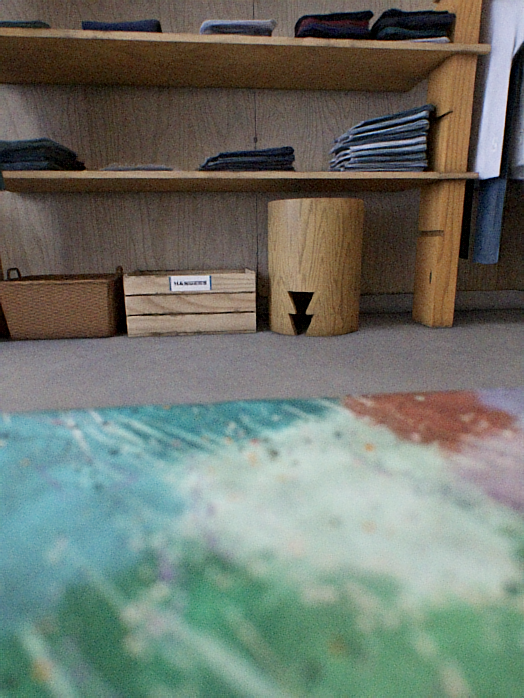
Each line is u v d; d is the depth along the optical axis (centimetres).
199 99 192.8
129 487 66.8
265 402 100.4
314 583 47.6
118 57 159.0
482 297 228.2
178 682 37.1
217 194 203.0
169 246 206.0
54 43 147.2
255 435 83.7
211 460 74.6
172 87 190.6
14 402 104.3
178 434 84.5
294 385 113.7
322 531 56.1
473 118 177.1
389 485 66.3
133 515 59.9
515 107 165.5
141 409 97.2
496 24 159.3
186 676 37.6
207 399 104.5
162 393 109.1
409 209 214.3
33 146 153.6
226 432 85.1
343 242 165.0
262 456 75.8
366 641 40.7
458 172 167.3
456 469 70.7
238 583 47.8
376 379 117.7
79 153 192.6
